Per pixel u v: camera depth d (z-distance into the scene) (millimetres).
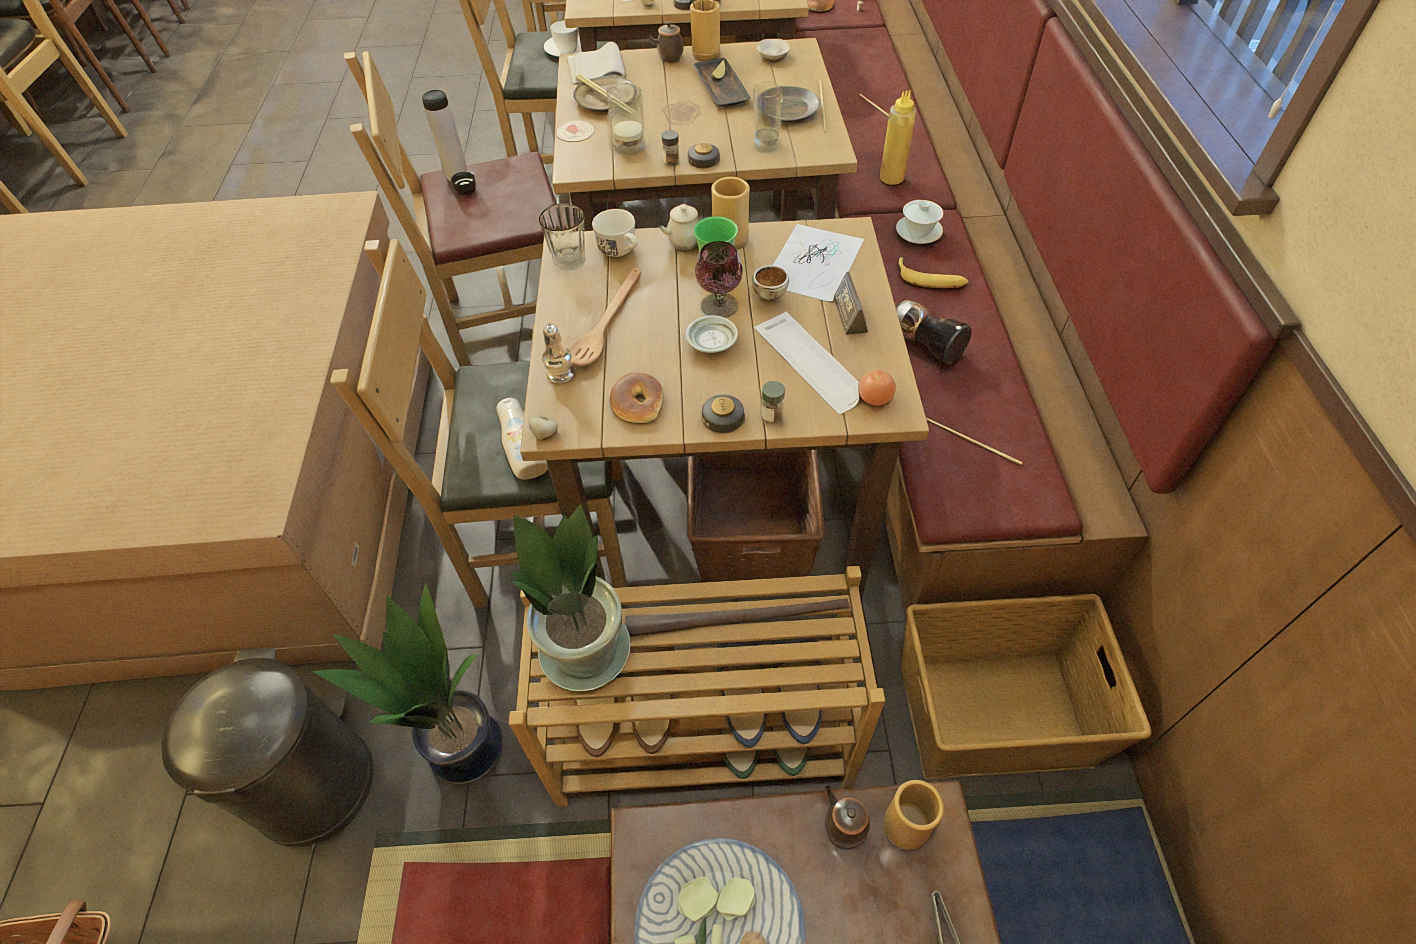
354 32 3879
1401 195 1024
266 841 1717
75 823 1749
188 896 1658
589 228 2035
